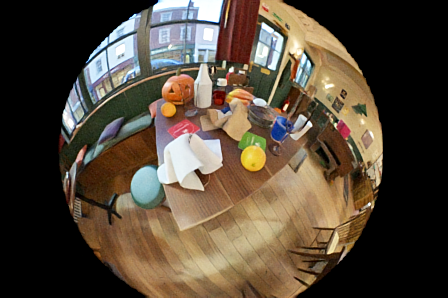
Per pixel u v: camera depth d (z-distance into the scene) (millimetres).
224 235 629
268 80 1352
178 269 312
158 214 652
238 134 316
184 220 157
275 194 897
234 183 222
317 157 1356
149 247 392
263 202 841
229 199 197
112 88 374
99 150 397
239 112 289
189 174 167
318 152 1466
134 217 542
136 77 521
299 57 870
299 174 1074
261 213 769
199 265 395
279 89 1661
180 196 188
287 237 565
